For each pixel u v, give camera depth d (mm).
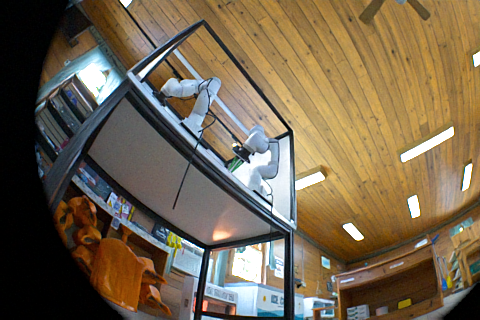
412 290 1700
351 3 2471
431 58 2825
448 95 3190
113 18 2416
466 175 4422
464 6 2181
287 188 1701
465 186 4738
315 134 3745
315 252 5734
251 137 1294
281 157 2021
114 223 1513
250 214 1255
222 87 3242
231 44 2849
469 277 1903
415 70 2976
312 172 4194
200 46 2849
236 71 3091
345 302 1867
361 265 6879
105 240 1003
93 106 1969
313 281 4849
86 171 1601
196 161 934
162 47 986
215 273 2621
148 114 787
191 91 1252
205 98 1117
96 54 2274
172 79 1196
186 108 3461
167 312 1232
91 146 977
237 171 2247
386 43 2768
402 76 3056
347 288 1884
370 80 3130
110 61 2512
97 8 2237
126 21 2491
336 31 2720
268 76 3139
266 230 1376
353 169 4256
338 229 5771
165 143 936
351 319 1601
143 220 2202
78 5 1956
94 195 1454
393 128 3649
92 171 1676
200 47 2858
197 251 2592
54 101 1337
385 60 2924
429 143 3716
